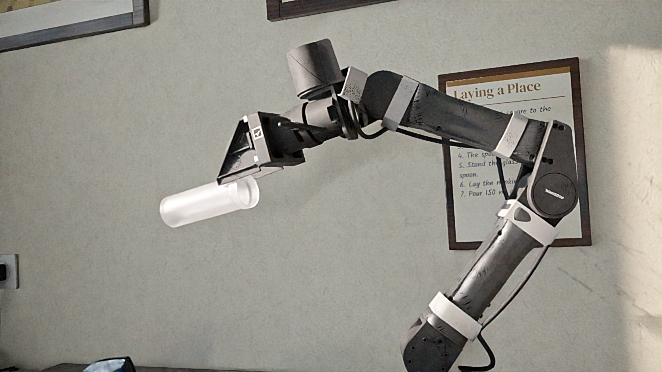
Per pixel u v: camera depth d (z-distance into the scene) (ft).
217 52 4.215
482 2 3.605
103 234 4.554
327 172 3.944
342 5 3.825
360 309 3.872
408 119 2.623
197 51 4.270
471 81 3.583
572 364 3.446
